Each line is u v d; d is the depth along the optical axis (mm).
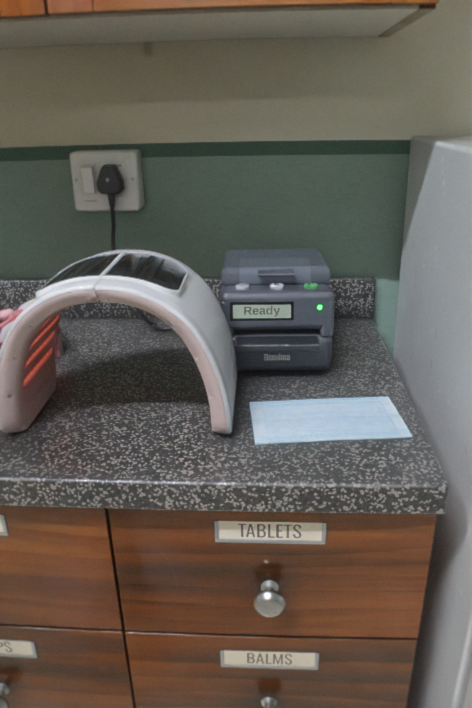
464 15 839
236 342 758
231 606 665
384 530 612
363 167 931
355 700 717
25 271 1029
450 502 676
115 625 688
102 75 898
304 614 664
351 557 628
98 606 677
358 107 897
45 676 731
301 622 669
